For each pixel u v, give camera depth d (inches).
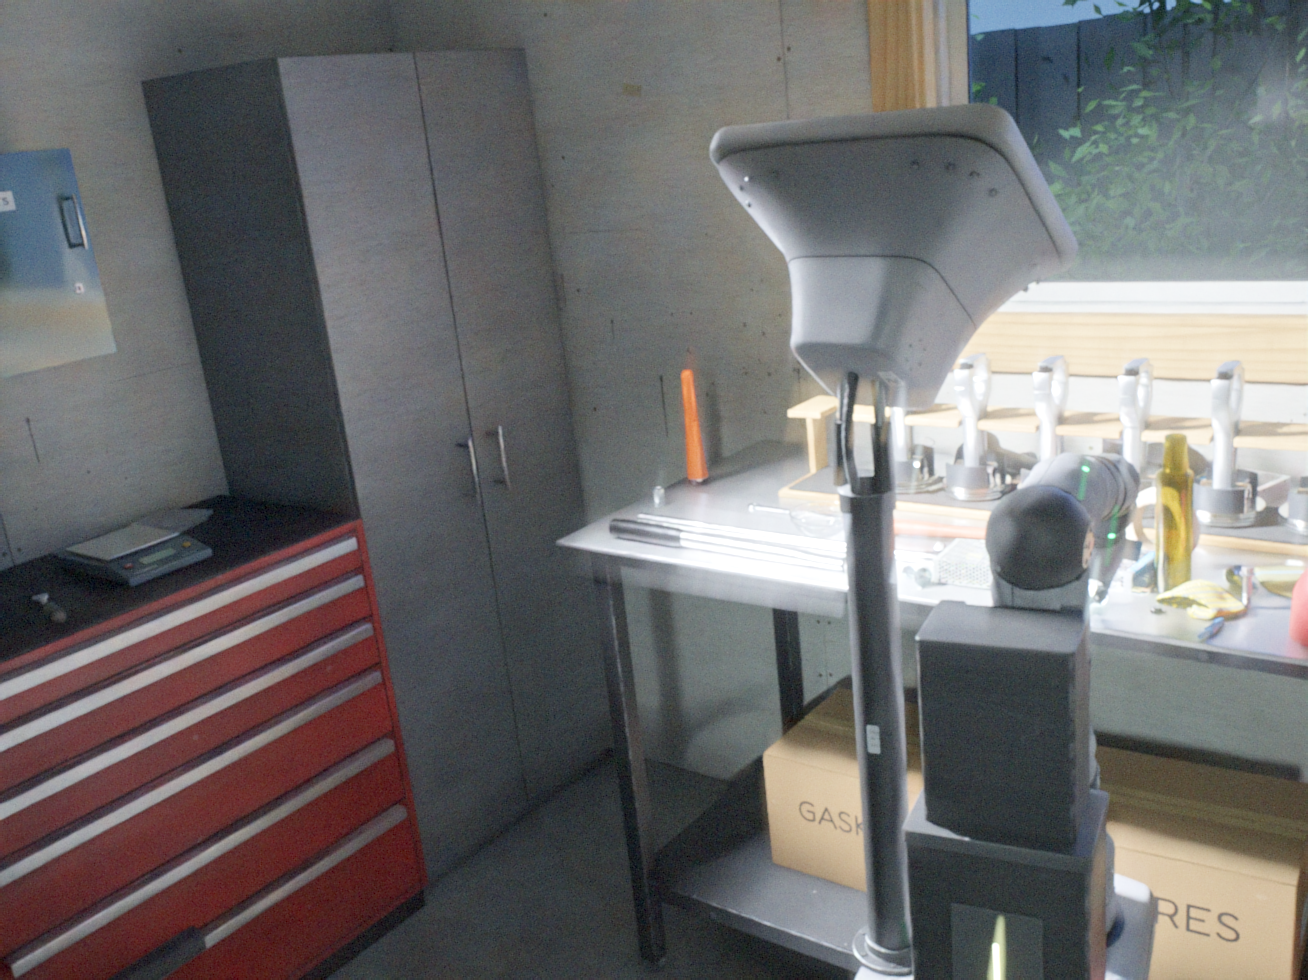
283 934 96.08
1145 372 77.29
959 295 46.46
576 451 122.08
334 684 97.74
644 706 127.07
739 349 106.95
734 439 110.14
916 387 46.96
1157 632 63.64
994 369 92.86
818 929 86.97
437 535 106.64
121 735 83.77
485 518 111.18
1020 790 43.89
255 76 91.41
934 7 89.83
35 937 80.15
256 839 93.20
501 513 112.71
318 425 99.45
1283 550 71.59
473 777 113.12
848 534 49.33
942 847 45.21
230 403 105.88
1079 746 43.46
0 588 90.39
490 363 109.75
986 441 85.00
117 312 100.50
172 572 89.77
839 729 94.48
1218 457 74.64
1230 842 75.97
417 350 102.81
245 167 95.24
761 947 99.13
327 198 94.17
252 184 95.35
